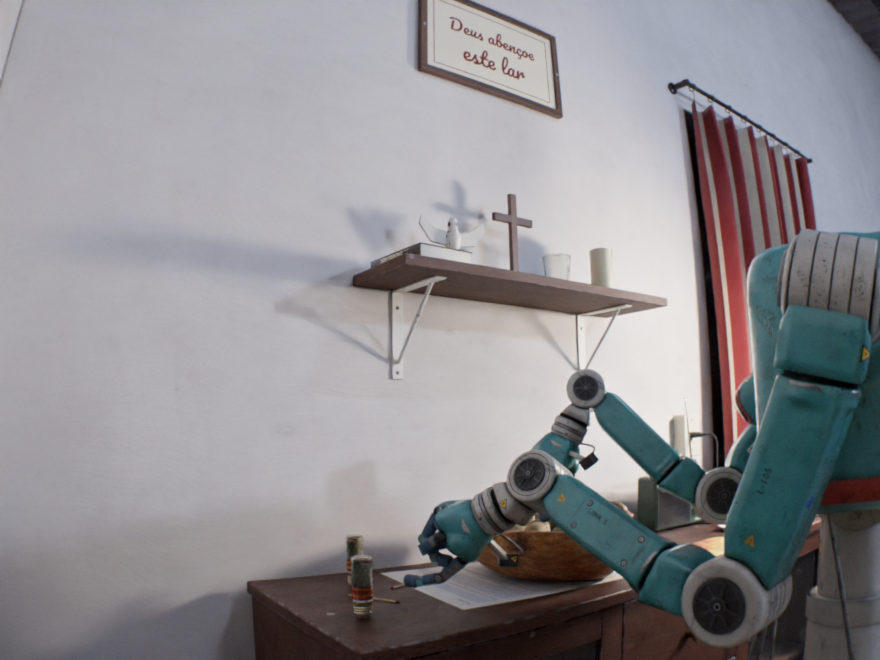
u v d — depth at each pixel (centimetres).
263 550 111.2
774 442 53.9
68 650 88.4
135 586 97.3
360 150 133.0
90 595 92.6
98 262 101.1
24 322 92.8
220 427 110.1
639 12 201.6
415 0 146.6
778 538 52.5
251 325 115.7
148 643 96.6
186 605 101.7
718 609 55.0
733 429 186.9
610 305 150.8
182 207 110.7
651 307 153.5
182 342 108.2
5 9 79.4
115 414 100.0
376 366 129.0
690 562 60.8
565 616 89.6
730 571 55.1
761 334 64.1
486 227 149.3
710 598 56.2
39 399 92.9
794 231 222.6
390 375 130.6
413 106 142.1
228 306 113.7
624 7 196.8
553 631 88.9
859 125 333.6
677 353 184.5
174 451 104.9
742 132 217.4
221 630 104.4
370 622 84.0
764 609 52.4
